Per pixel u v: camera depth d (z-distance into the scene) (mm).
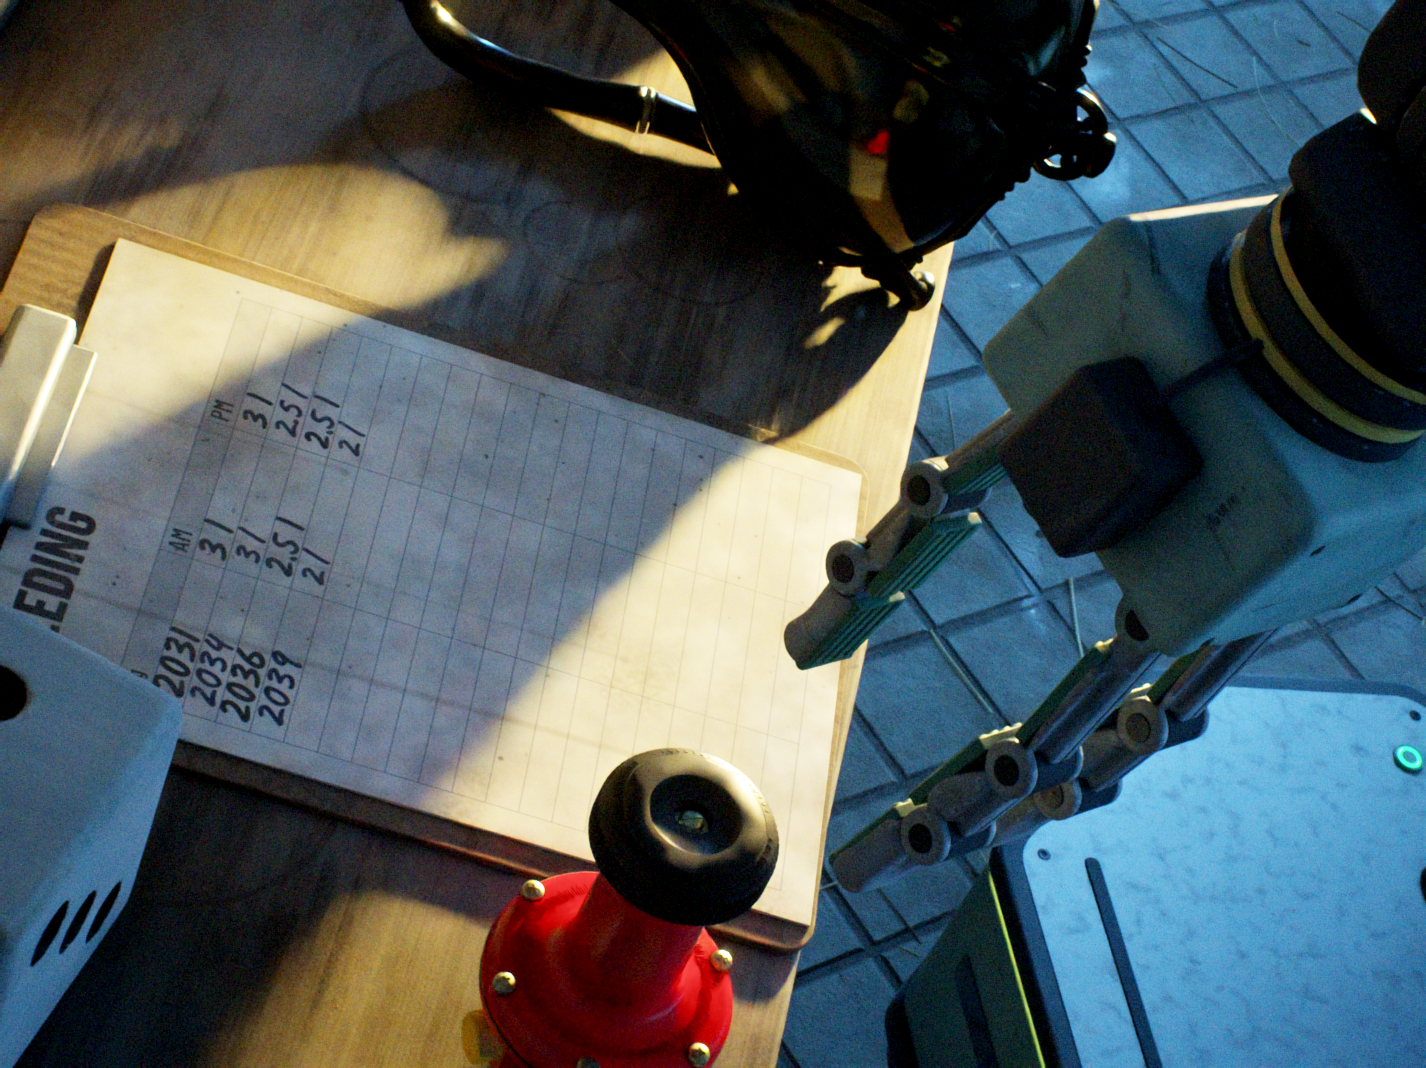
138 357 1088
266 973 947
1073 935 1857
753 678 1080
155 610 1018
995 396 2556
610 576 1090
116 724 864
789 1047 2070
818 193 1159
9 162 1137
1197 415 711
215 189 1161
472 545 1079
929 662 2338
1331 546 708
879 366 1212
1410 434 716
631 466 1128
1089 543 717
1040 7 1139
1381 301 688
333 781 995
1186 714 805
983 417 2535
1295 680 2060
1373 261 690
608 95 1241
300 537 1057
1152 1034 1825
